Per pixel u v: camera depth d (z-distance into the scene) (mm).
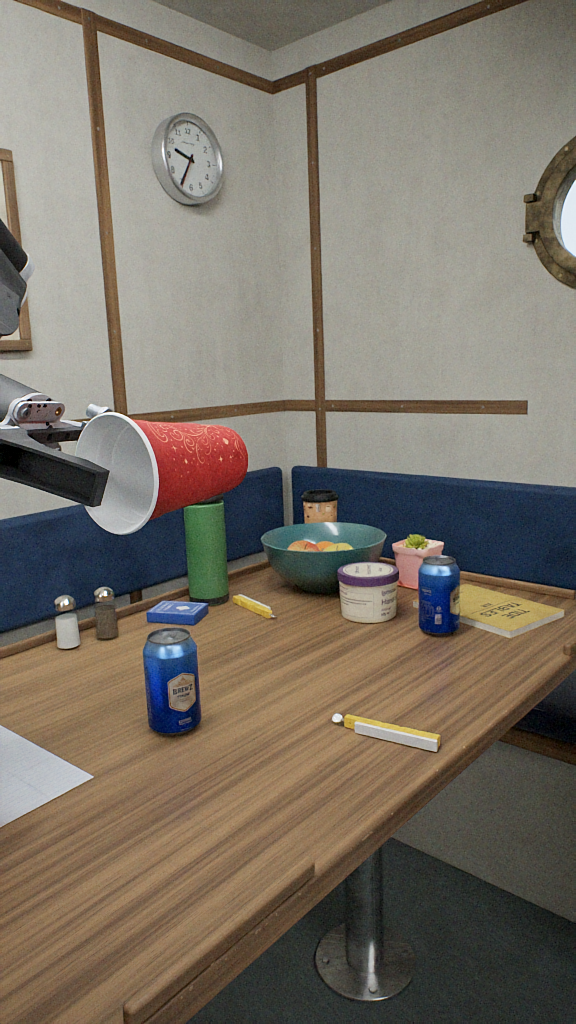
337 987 1393
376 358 2119
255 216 2199
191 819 726
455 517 1974
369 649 1135
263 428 2317
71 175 1731
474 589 1368
